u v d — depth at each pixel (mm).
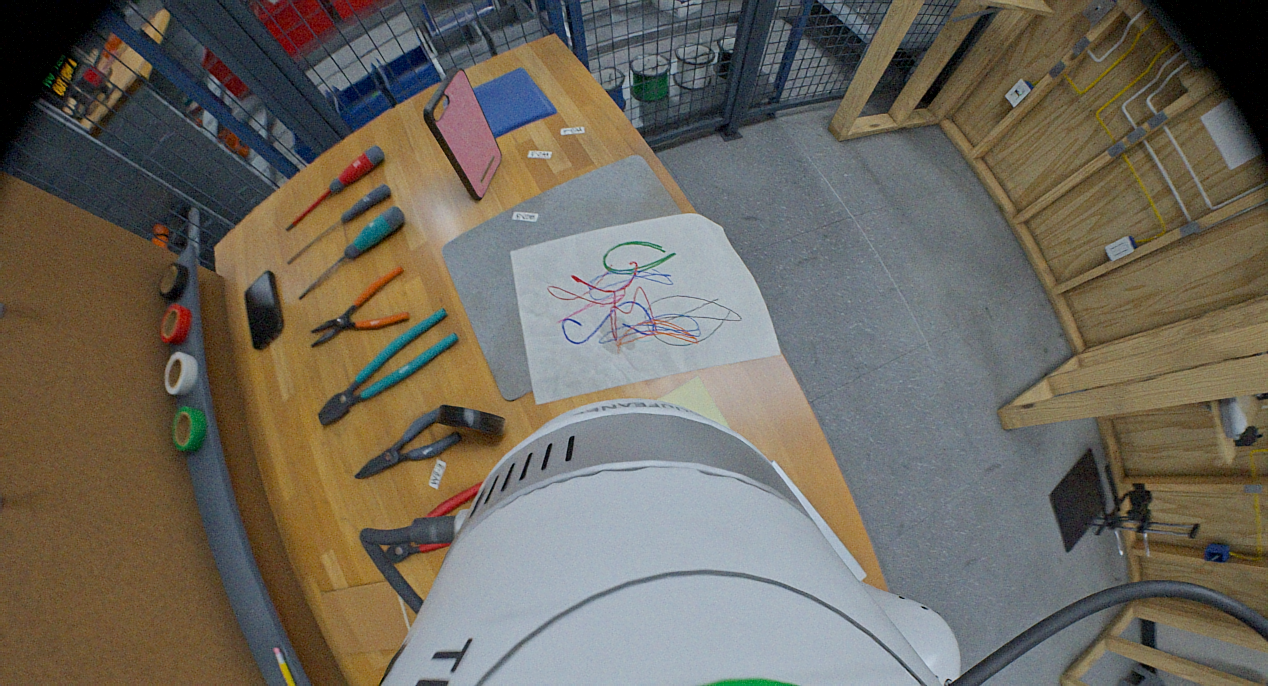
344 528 455
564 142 449
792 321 1334
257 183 1213
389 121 458
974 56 887
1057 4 486
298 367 458
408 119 457
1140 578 1235
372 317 455
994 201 1303
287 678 325
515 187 451
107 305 244
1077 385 1117
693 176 1344
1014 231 1293
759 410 442
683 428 64
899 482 1321
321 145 670
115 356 254
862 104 1099
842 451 1328
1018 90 839
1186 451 877
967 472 1313
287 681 325
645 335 442
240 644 325
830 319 1330
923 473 1319
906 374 1321
